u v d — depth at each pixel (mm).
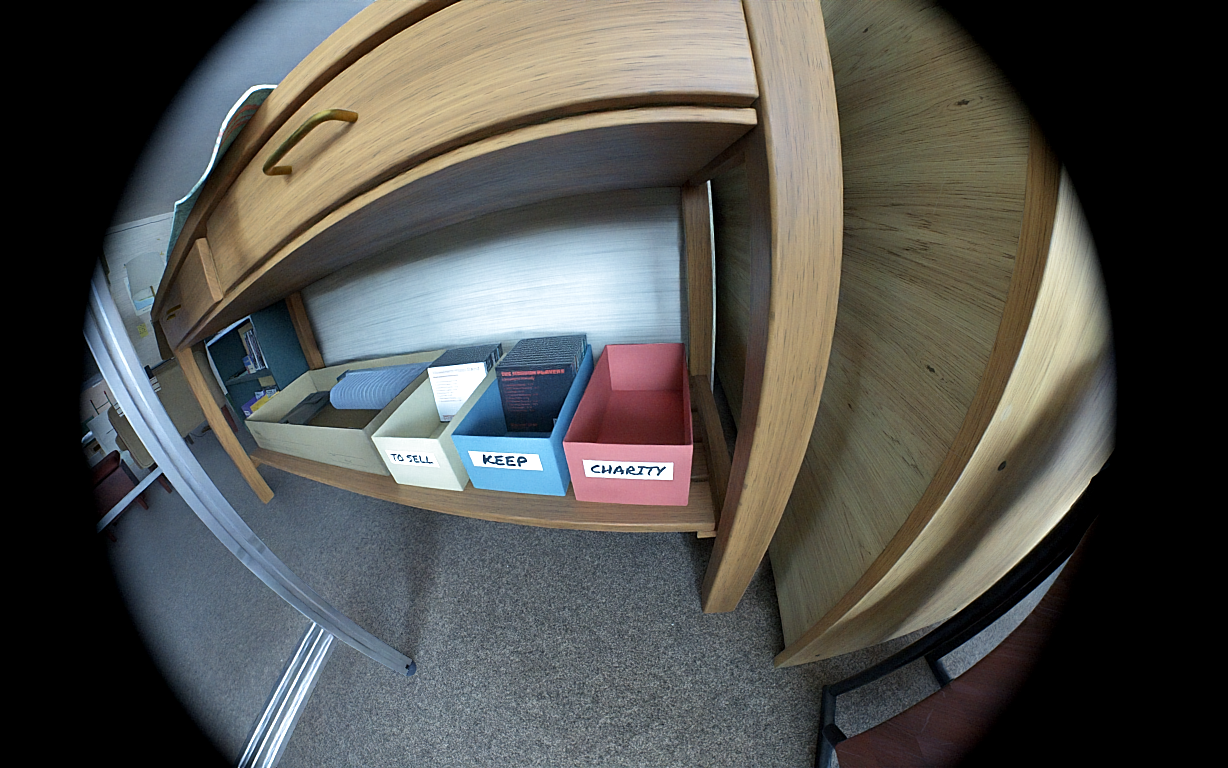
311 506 673
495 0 88
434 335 896
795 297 174
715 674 325
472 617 443
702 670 335
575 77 120
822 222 145
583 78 120
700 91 116
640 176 392
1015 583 79
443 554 563
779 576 377
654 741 253
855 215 186
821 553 268
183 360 394
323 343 982
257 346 812
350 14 676
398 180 174
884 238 156
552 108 133
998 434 81
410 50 105
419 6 81
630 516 409
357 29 83
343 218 192
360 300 862
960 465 100
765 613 390
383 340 932
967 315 93
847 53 105
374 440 451
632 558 535
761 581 442
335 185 159
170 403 708
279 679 145
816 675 274
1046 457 77
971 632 142
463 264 771
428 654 372
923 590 172
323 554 533
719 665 336
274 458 597
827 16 98
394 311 869
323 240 237
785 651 291
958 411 105
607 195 644
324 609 230
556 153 204
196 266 208
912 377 149
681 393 647
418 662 356
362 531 607
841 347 251
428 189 219
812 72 95
